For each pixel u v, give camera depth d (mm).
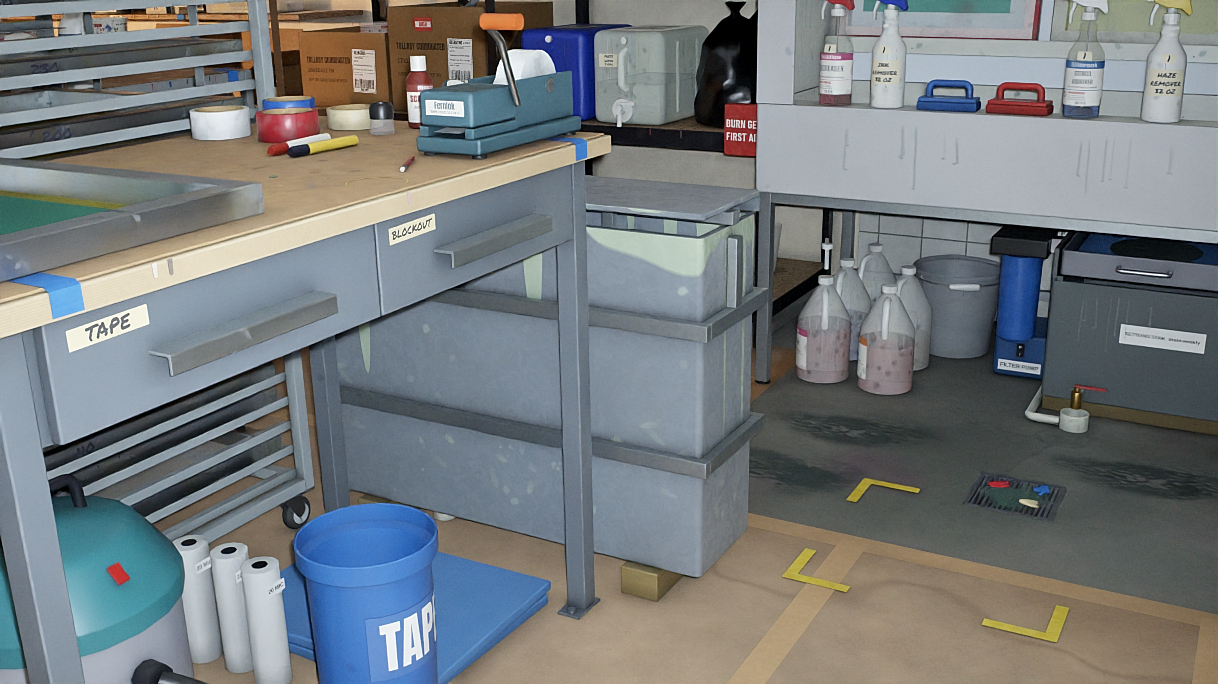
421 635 1809
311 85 4411
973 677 2042
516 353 2327
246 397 2471
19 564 1197
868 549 2487
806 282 4010
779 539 2539
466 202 1732
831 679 2046
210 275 1328
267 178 1675
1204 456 2902
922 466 2882
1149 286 3482
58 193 1570
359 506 1905
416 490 2565
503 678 2068
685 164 4397
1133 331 3015
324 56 4345
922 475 2833
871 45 3506
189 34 2176
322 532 1879
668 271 2109
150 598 1606
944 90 3605
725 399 2250
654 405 2202
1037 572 2381
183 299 1299
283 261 1425
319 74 4379
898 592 2319
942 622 2212
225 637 2076
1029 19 3293
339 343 2556
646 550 2304
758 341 3416
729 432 2291
